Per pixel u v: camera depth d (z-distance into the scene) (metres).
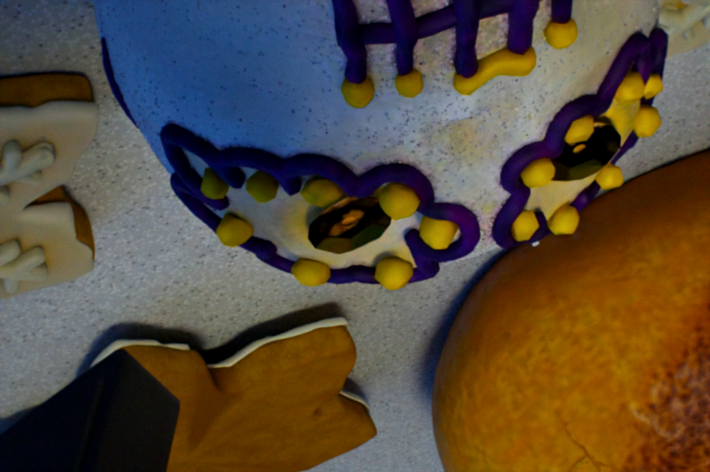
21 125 0.268
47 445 0.091
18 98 0.269
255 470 0.389
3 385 0.351
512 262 0.363
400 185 0.189
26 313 0.331
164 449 0.090
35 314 0.332
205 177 0.194
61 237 0.297
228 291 0.348
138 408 0.091
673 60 0.330
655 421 0.337
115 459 0.086
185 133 0.193
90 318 0.340
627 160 0.356
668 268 0.339
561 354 0.344
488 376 0.356
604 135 0.202
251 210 0.199
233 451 0.378
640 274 0.340
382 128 0.182
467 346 0.364
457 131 0.187
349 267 0.206
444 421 0.372
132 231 0.319
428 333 0.392
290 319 0.366
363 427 0.389
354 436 0.391
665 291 0.337
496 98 0.182
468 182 0.191
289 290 0.356
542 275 0.352
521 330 0.351
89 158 0.296
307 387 0.363
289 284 0.354
